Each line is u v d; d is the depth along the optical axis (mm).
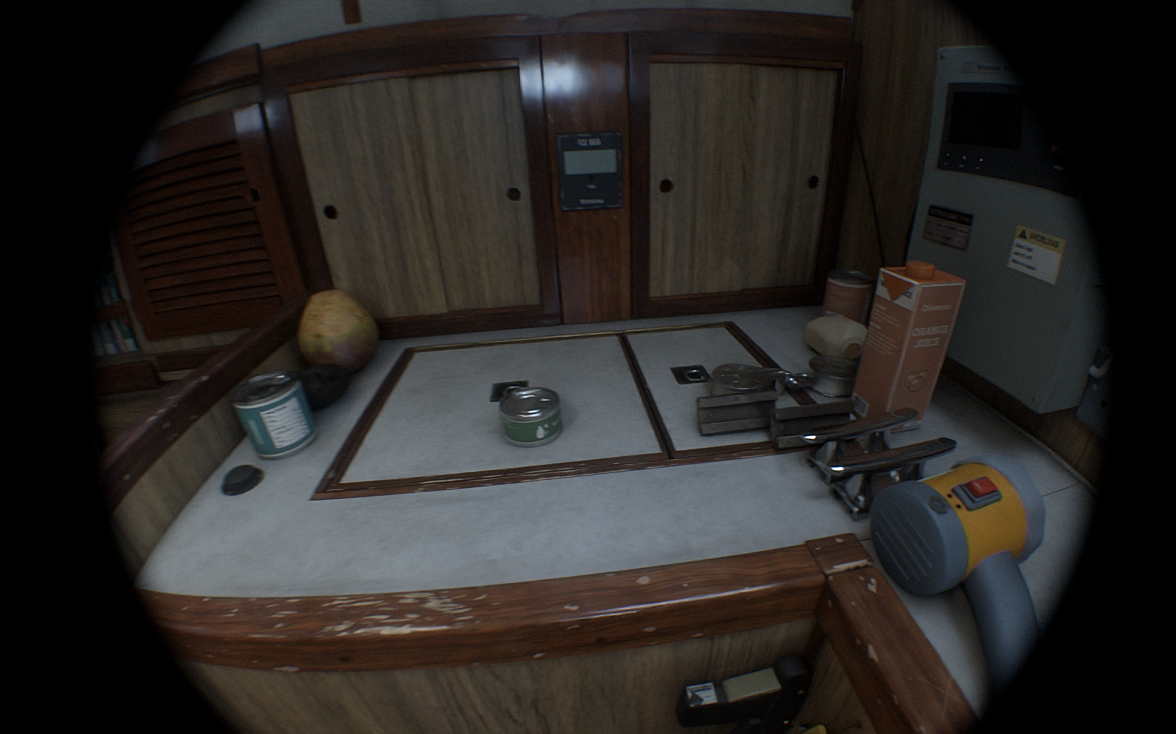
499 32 702
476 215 781
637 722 421
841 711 343
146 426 405
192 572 364
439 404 628
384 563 384
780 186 815
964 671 265
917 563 308
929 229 518
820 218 851
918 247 541
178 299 854
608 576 347
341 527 423
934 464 465
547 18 700
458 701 369
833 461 396
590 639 329
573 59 673
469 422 584
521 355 763
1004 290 422
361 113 675
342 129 681
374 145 700
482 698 369
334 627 308
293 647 304
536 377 689
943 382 620
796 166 801
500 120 716
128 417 872
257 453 523
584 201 770
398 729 387
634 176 766
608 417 581
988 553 289
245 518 432
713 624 339
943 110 463
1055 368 369
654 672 376
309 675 334
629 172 764
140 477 384
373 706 364
